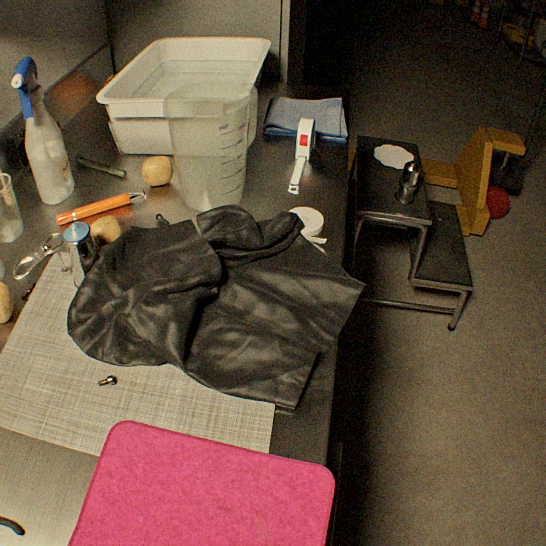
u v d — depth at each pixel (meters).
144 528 0.350
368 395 1.448
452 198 2.195
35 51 0.679
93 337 0.483
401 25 4.573
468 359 1.543
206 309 0.511
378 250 1.909
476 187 1.893
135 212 0.641
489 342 1.594
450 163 2.271
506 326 1.646
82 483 0.375
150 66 0.831
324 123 0.813
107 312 0.490
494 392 1.447
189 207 0.649
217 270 0.508
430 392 1.454
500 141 1.777
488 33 4.959
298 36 1.113
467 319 1.668
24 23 0.616
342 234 0.618
